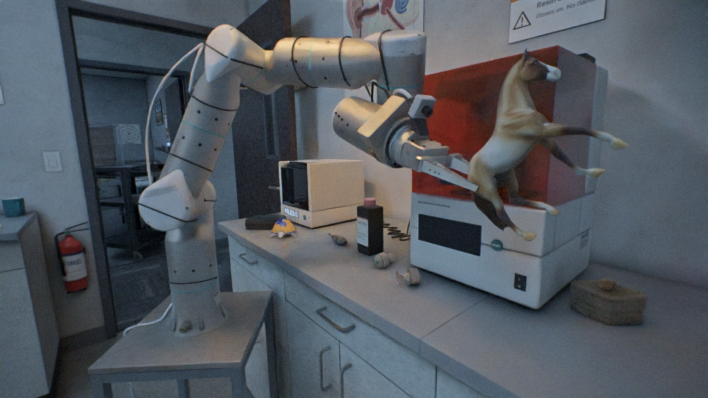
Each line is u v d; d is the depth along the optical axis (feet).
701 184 2.296
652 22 2.396
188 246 2.695
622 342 1.717
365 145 1.947
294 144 5.744
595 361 1.573
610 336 1.772
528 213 1.949
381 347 2.260
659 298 2.184
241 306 3.270
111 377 2.408
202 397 5.146
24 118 5.660
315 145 6.218
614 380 1.446
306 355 3.203
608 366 1.537
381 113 1.797
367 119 1.925
